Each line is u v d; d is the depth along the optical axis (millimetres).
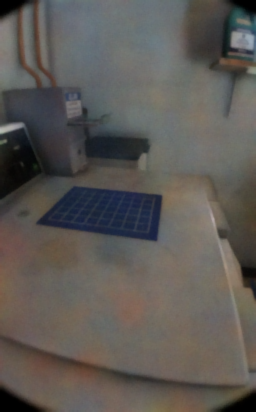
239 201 1118
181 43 800
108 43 853
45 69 836
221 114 916
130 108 986
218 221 437
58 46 892
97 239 350
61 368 191
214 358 186
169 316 230
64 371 188
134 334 211
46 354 202
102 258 311
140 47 839
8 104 559
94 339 205
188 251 327
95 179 631
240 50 653
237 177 1052
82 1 768
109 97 978
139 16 773
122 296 253
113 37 836
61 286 264
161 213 427
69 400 163
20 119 577
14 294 248
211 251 327
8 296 245
